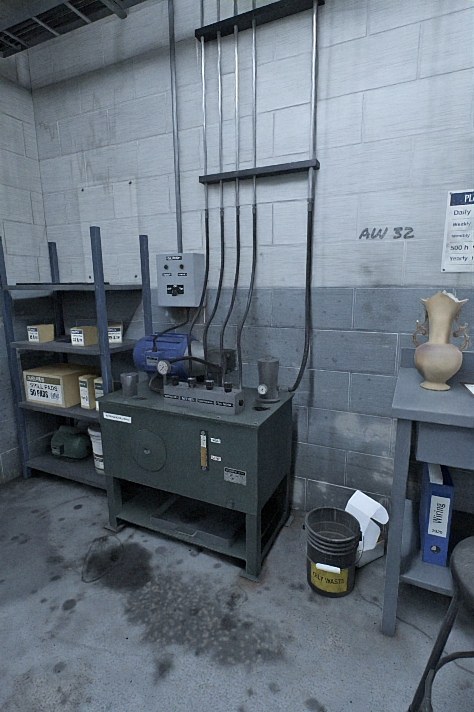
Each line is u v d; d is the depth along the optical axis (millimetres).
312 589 1524
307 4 1570
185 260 1940
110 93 2092
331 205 1701
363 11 1517
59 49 2185
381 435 1791
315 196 1728
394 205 1593
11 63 2207
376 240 1651
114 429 1777
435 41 1435
